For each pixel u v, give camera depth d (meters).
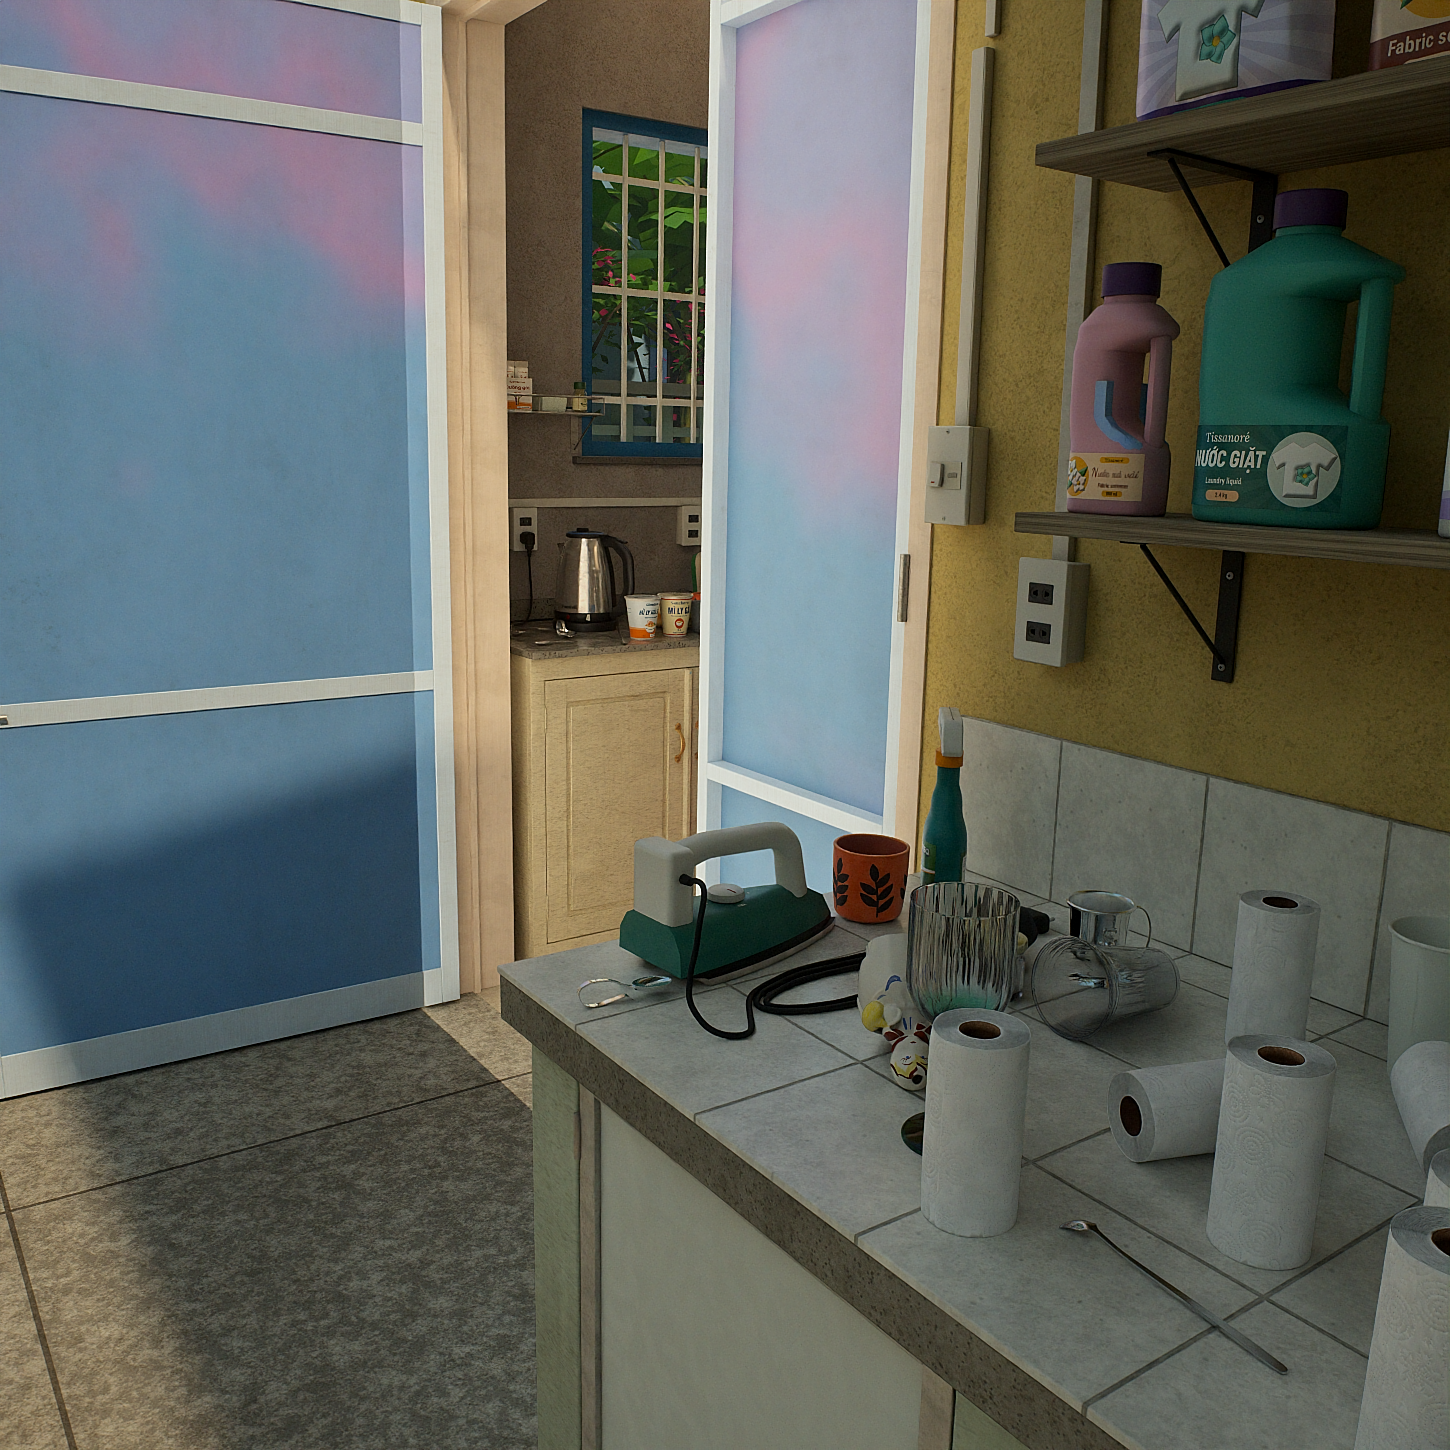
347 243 2.713
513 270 3.537
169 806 2.716
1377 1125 1.049
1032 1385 0.768
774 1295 1.059
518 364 3.475
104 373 2.503
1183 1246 0.884
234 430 2.656
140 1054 2.767
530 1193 2.366
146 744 2.669
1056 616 1.485
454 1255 2.176
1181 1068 0.997
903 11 1.687
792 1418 1.055
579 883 3.363
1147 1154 0.971
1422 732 1.192
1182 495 1.380
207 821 2.765
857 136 1.783
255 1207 2.298
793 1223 0.958
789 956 1.391
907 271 1.687
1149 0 1.222
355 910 2.986
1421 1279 0.636
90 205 2.437
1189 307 1.349
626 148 3.709
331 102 2.644
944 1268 0.858
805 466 1.948
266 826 2.838
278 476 2.721
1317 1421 0.719
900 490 1.740
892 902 1.479
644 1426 1.273
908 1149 1.007
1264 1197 0.850
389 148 2.725
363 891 2.989
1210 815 1.378
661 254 3.833
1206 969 1.372
